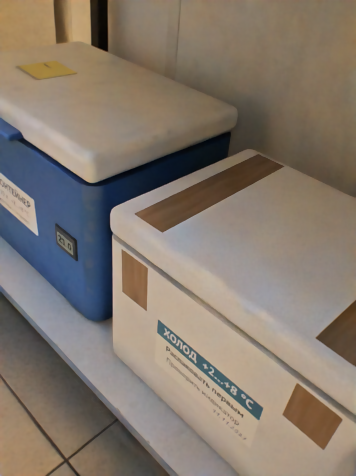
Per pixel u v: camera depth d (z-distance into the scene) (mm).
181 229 511
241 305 432
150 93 733
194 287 471
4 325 886
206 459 569
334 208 577
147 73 811
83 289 696
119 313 617
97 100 689
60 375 808
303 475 461
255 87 853
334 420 398
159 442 581
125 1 1008
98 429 735
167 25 948
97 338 705
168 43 962
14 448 698
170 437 588
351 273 476
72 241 652
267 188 602
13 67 773
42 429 726
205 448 581
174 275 489
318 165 821
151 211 533
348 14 686
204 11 869
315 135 802
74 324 724
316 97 774
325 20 714
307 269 475
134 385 645
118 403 620
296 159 849
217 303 454
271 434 474
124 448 714
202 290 463
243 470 542
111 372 659
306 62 762
